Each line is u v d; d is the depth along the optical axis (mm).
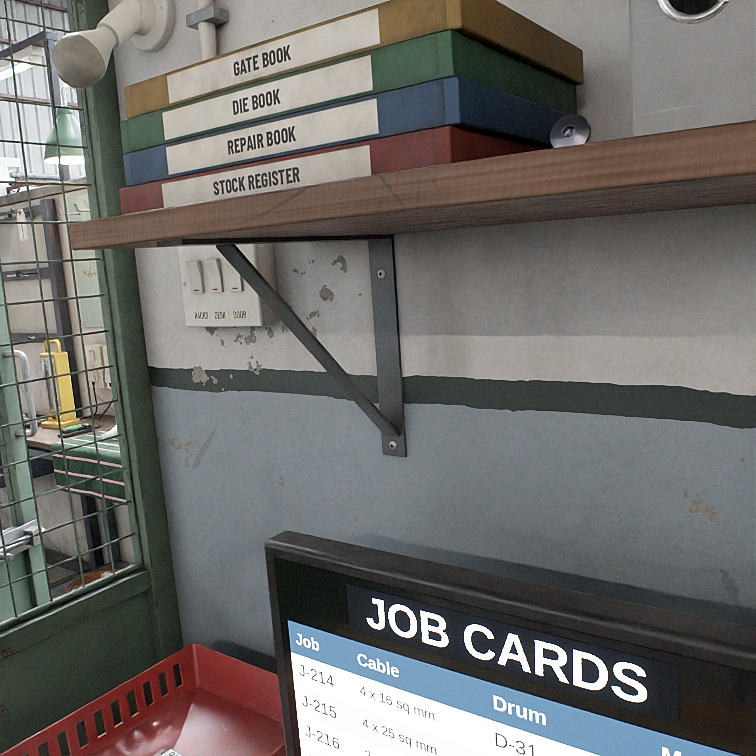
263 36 807
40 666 927
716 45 301
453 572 547
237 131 518
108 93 956
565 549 702
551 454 693
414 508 799
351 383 715
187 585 1069
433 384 757
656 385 624
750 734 418
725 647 420
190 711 915
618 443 653
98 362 2660
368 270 780
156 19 877
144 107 583
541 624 488
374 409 749
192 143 547
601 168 328
